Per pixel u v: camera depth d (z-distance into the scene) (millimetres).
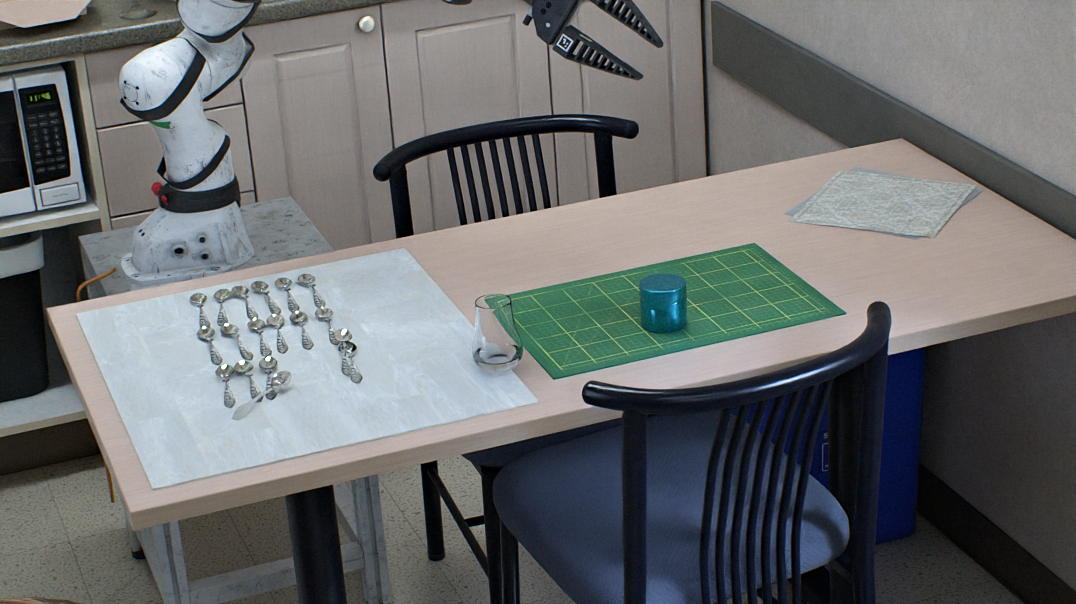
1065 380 3376
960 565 3762
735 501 2871
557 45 2877
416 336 3055
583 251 3311
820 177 3535
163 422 2855
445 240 3391
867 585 3034
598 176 3719
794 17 4022
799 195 3466
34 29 3970
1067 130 3225
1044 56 3243
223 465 2730
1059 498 3468
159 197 3533
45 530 4101
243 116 4122
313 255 3371
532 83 4319
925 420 3855
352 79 4181
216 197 3511
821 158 3616
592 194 4465
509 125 3695
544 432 2807
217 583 3609
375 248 3380
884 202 3407
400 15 4163
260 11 4027
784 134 4169
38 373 4291
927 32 3563
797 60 4014
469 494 4119
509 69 4290
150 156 4084
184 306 3211
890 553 3815
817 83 3954
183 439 2805
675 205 3463
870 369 2866
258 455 2749
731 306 3078
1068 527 3460
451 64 4240
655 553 2985
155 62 3379
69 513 4157
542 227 3414
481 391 2877
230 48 3410
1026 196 3346
